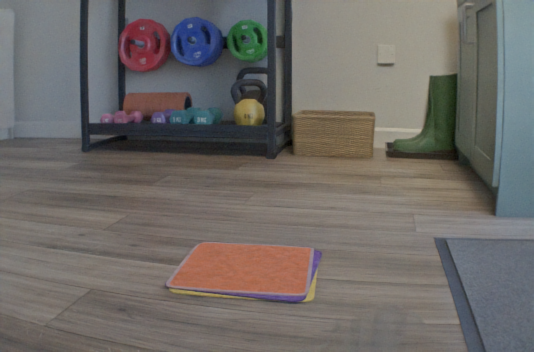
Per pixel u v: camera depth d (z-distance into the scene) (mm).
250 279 942
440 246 1110
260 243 1160
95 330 746
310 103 2571
